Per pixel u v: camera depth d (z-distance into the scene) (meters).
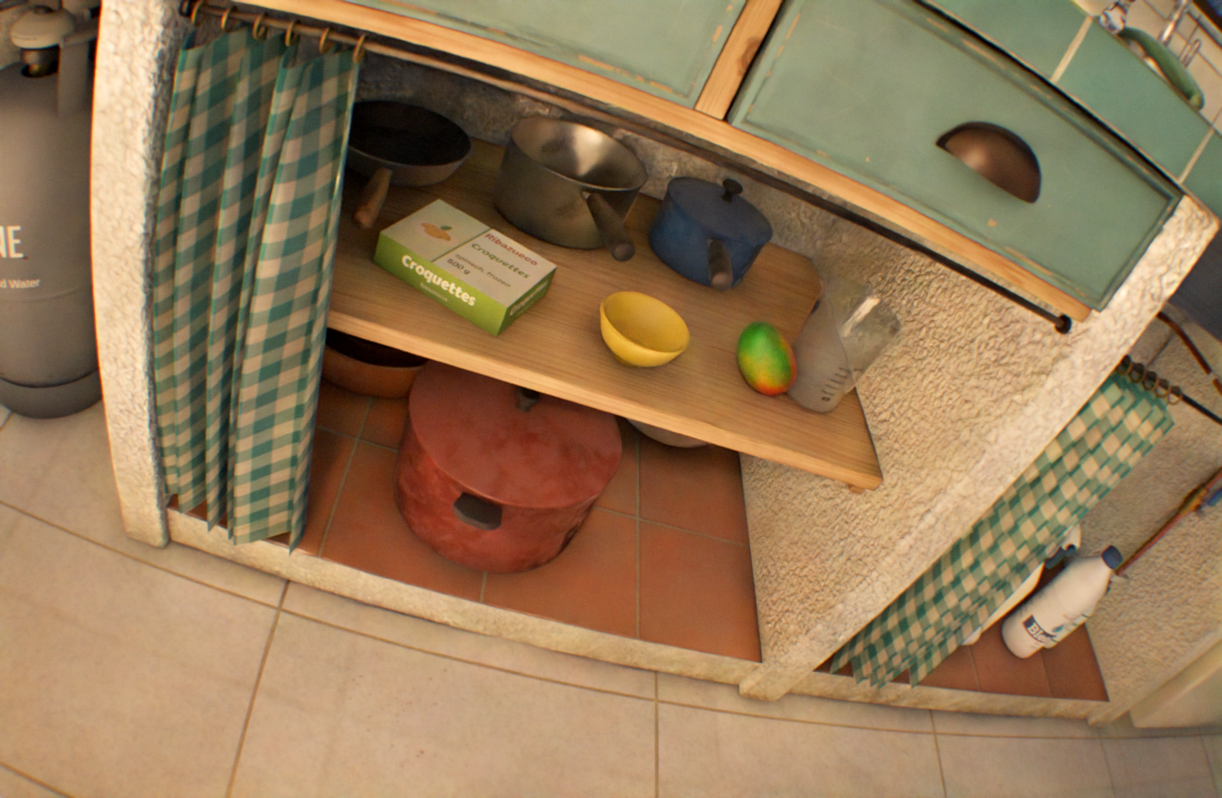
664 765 0.910
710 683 1.028
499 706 0.894
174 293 0.620
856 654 0.946
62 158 0.667
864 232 1.072
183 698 0.733
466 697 0.886
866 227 0.570
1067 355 0.614
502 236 0.847
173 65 0.481
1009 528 0.756
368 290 0.764
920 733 1.081
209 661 0.781
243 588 0.867
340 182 0.571
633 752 0.910
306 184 0.538
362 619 0.908
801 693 1.061
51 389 0.865
